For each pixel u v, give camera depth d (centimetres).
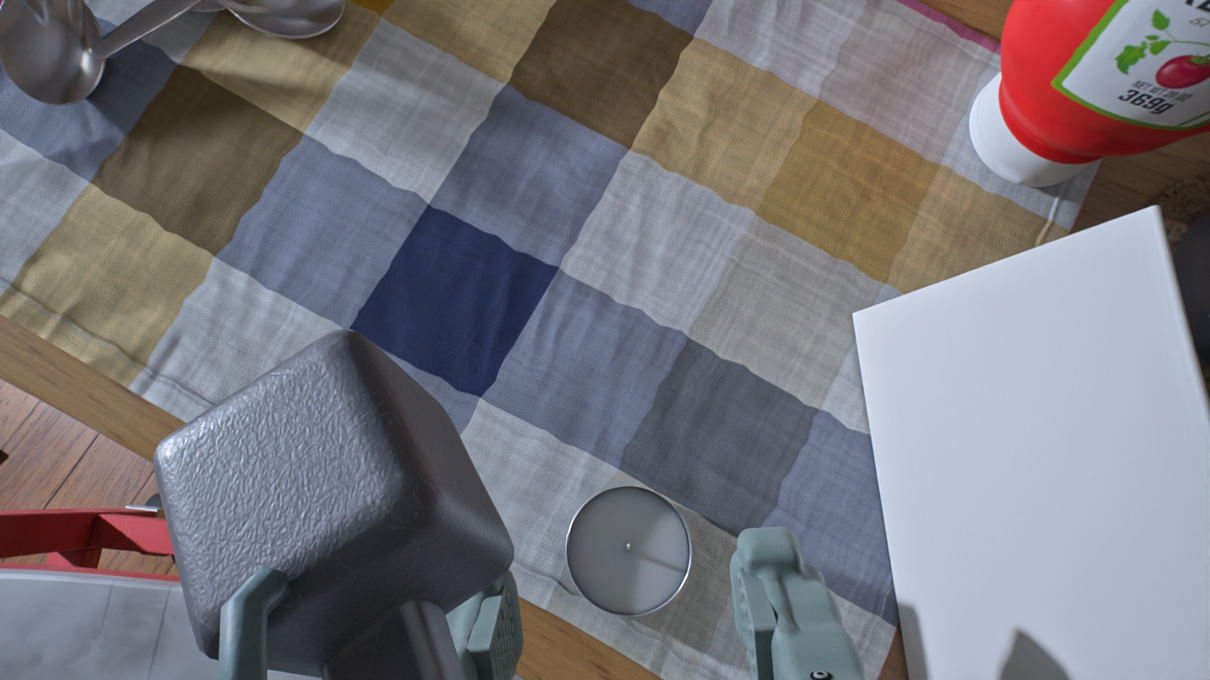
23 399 97.9
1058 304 20.1
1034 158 26.7
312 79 28.3
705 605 25.1
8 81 27.8
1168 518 17.8
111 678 33.4
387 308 26.7
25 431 97.1
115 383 25.9
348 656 7.6
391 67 28.6
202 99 28.0
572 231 27.6
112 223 26.9
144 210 27.0
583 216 27.7
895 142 28.8
